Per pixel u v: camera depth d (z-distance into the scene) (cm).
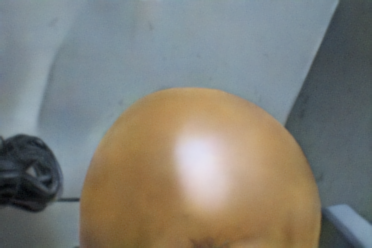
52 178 21.8
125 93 23.5
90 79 22.8
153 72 23.8
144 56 23.5
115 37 22.8
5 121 21.8
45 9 21.4
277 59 26.2
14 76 21.5
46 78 22.0
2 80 21.4
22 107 21.9
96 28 22.4
